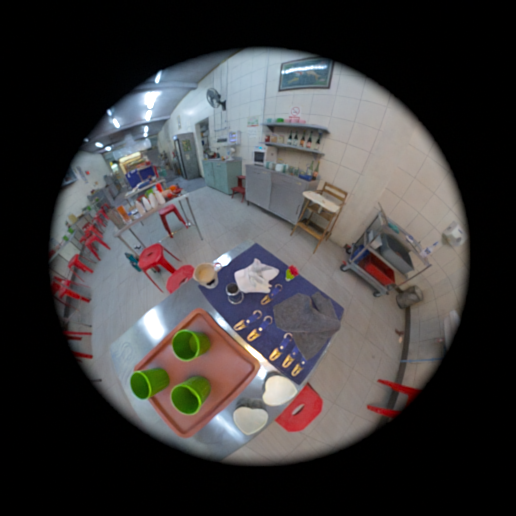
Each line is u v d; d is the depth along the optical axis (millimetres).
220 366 255
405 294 961
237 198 2483
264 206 1962
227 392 203
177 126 2593
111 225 1808
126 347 208
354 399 440
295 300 393
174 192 922
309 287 446
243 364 267
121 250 1331
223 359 270
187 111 1788
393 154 504
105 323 615
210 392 196
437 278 562
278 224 1932
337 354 779
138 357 204
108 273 1020
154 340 262
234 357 278
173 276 737
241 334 327
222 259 510
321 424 338
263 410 160
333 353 790
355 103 406
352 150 831
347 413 357
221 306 380
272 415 162
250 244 579
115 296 860
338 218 1533
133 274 1109
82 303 583
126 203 2674
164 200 861
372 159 710
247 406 170
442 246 443
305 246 1653
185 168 3116
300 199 1431
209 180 2685
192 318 329
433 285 626
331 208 997
